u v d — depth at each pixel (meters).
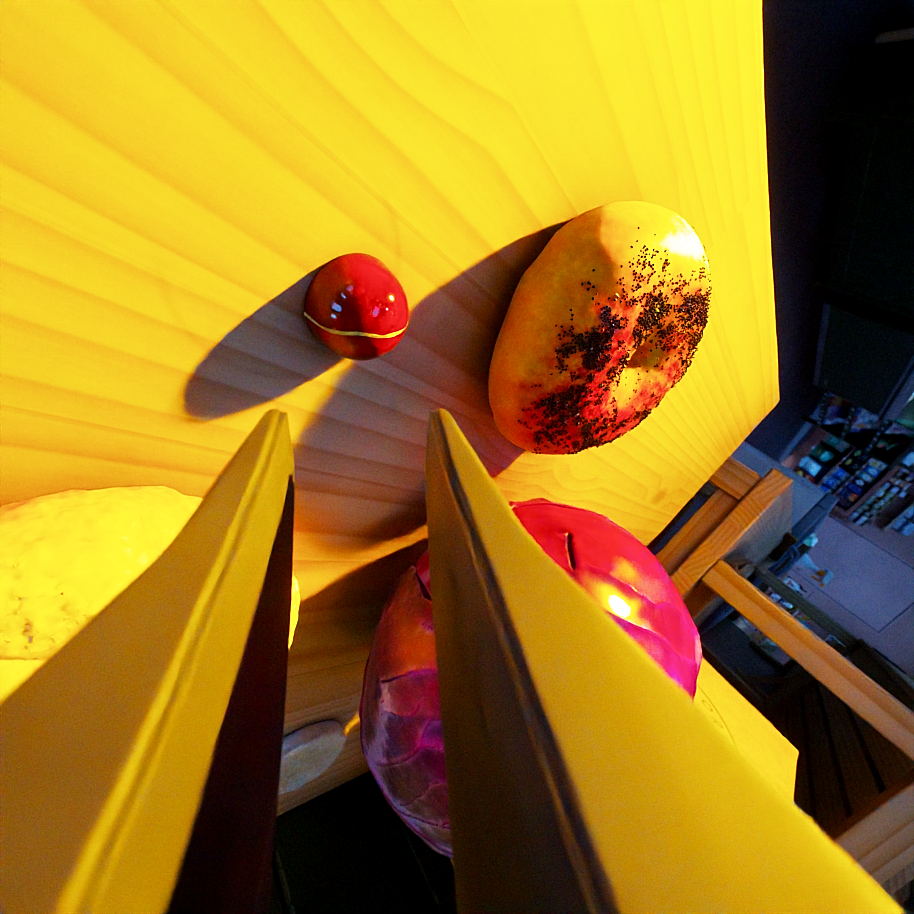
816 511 1.411
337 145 0.107
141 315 0.105
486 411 0.203
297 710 0.274
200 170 0.095
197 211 0.099
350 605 0.236
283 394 0.139
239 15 0.085
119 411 0.114
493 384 0.173
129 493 0.118
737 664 1.731
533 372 0.158
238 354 0.123
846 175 1.849
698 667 0.193
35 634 0.096
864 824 0.471
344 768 0.397
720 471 0.603
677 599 0.190
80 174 0.086
